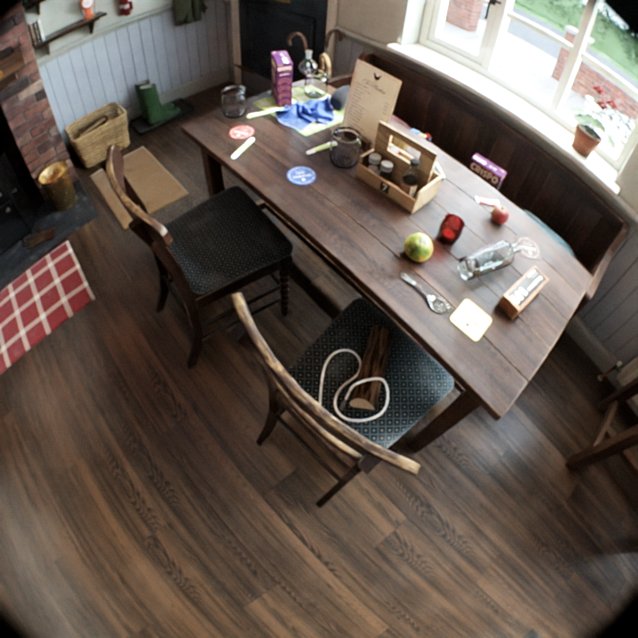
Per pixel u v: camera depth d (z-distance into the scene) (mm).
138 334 1755
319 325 1820
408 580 1259
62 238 2046
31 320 1753
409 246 1038
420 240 1028
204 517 1368
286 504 1417
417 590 1235
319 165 1264
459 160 1805
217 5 2323
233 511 1390
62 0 1445
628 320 1461
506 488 1447
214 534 1336
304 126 1383
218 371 1686
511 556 1284
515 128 1473
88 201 2205
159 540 1300
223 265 1360
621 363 1542
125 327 1770
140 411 1571
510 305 971
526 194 1602
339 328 1255
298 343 1770
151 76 2501
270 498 1426
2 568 1075
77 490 1359
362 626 1156
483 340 956
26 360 1642
